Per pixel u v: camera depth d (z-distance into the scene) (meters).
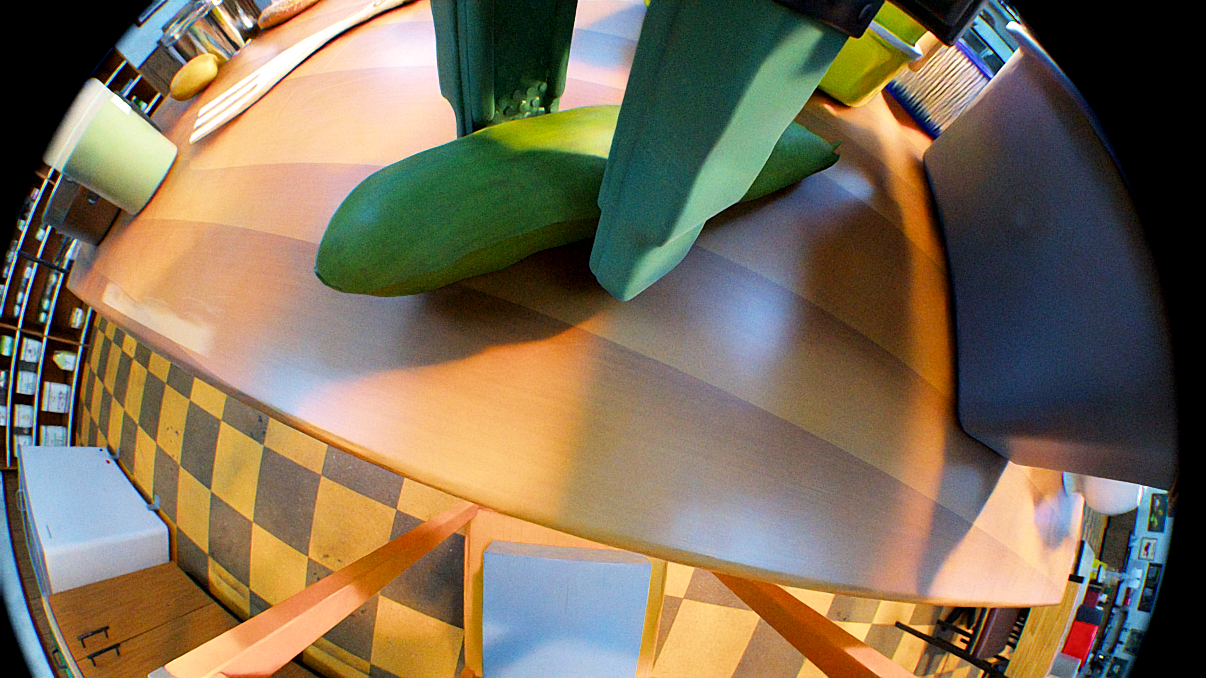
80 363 0.868
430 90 0.100
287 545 0.988
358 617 0.989
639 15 0.106
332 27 0.092
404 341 0.096
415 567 1.005
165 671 0.075
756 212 0.101
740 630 1.028
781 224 0.102
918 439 0.101
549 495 0.096
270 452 0.999
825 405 0.099
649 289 0.099
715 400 0.098
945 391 0.102
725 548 0.097
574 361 0.097
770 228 0.101
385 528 1.006
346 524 1.002
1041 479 0.105
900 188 0.106
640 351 0.098
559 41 0.052
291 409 0.094
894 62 0.061
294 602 0.217
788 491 0.098
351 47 0.101
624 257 0.065
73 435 0.861
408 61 0.101
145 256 0.092
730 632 1.027
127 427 0.955
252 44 0.101
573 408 0.097
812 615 0.282
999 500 0.102
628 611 0.703
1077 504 0.110
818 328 0.100
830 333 0.100
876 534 0.098
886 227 0.104
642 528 0.096
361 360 0.095
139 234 0.092
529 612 0.696
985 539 0.101
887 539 0.099
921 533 0.099
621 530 0.096
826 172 0.104
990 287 0.076
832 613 1.040
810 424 0.099
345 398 0.095
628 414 0.097
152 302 0.092
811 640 0.252
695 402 0.098
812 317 0.100
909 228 0.105
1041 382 0.052
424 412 0.095
